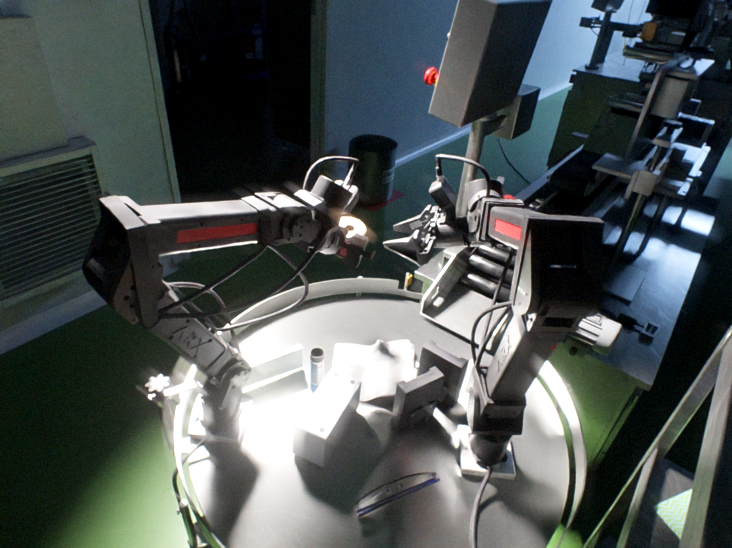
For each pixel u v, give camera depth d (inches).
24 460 53.96
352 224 37.67
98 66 63.81
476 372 29.45
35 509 49.56
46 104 58.69
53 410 59.74
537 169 136.40
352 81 105.76
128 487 52.24
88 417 59.25
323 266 89.65
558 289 21.21
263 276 85.86
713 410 26.44
